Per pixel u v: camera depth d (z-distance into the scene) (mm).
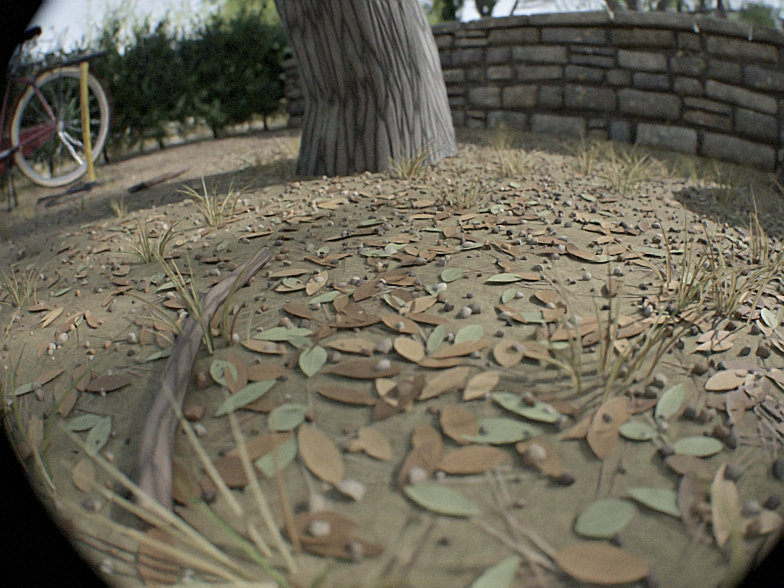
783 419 172
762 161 1387
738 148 1463
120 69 2740
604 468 181
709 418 196
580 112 2039
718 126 1509
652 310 331
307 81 922
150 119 2906
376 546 146
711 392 220
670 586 104
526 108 2261
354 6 771
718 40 1352
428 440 213
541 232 549
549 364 274
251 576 117
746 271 389
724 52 1352
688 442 182
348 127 948
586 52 1891
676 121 1679
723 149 1524
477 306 352
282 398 247
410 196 758
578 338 254
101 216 790
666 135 1711
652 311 331
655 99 1688
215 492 163
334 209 684
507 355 288
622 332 302
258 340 308
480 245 503
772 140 1310
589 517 152
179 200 871
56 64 1272
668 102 1648
